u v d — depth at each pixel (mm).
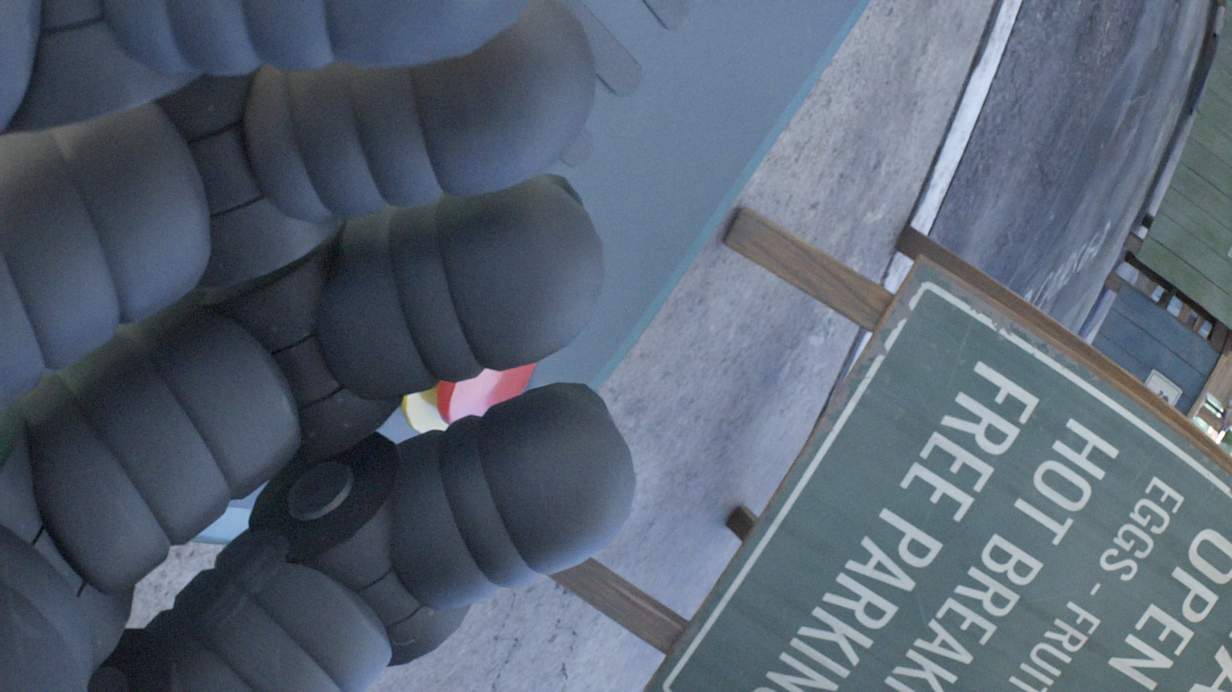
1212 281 3737
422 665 928
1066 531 787
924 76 1044
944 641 838
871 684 868
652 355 916
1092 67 1711
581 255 66
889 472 839
